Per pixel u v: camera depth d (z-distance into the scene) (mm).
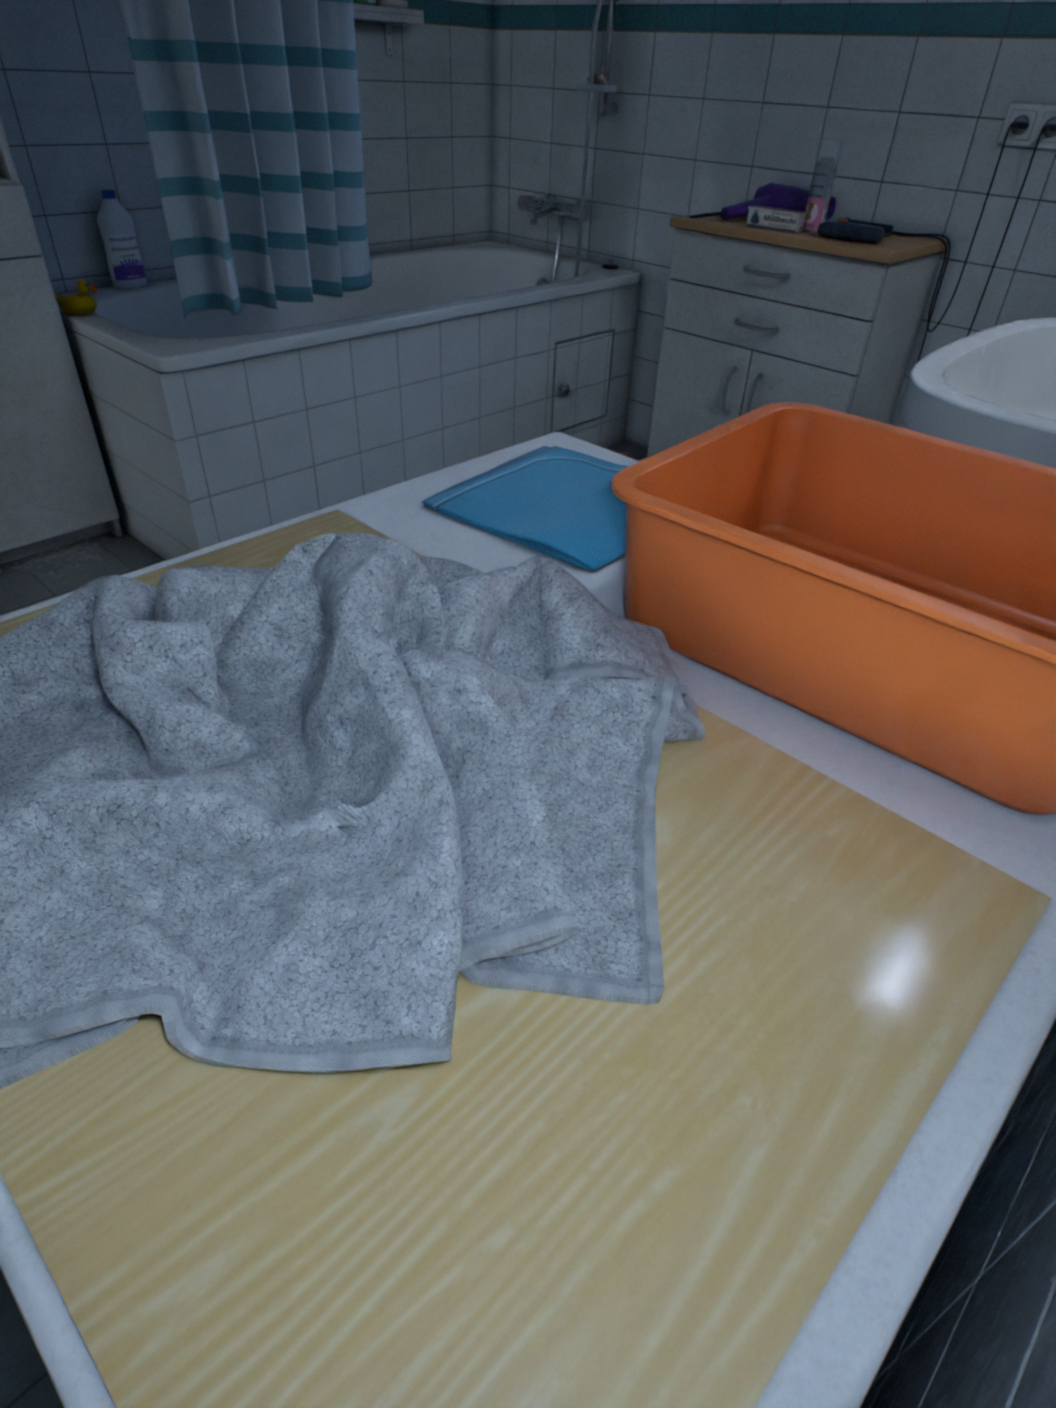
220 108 1672
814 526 579
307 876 308
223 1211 234
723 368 2360
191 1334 212
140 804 299
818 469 562
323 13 1722
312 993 270
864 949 314
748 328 2218
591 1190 243
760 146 2351
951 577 532
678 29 2372
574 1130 256
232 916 306
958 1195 249
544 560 444
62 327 2009
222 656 406
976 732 369
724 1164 250
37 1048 266
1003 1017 296
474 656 373
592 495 614
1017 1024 294
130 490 2228
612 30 2455
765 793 380
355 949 277
